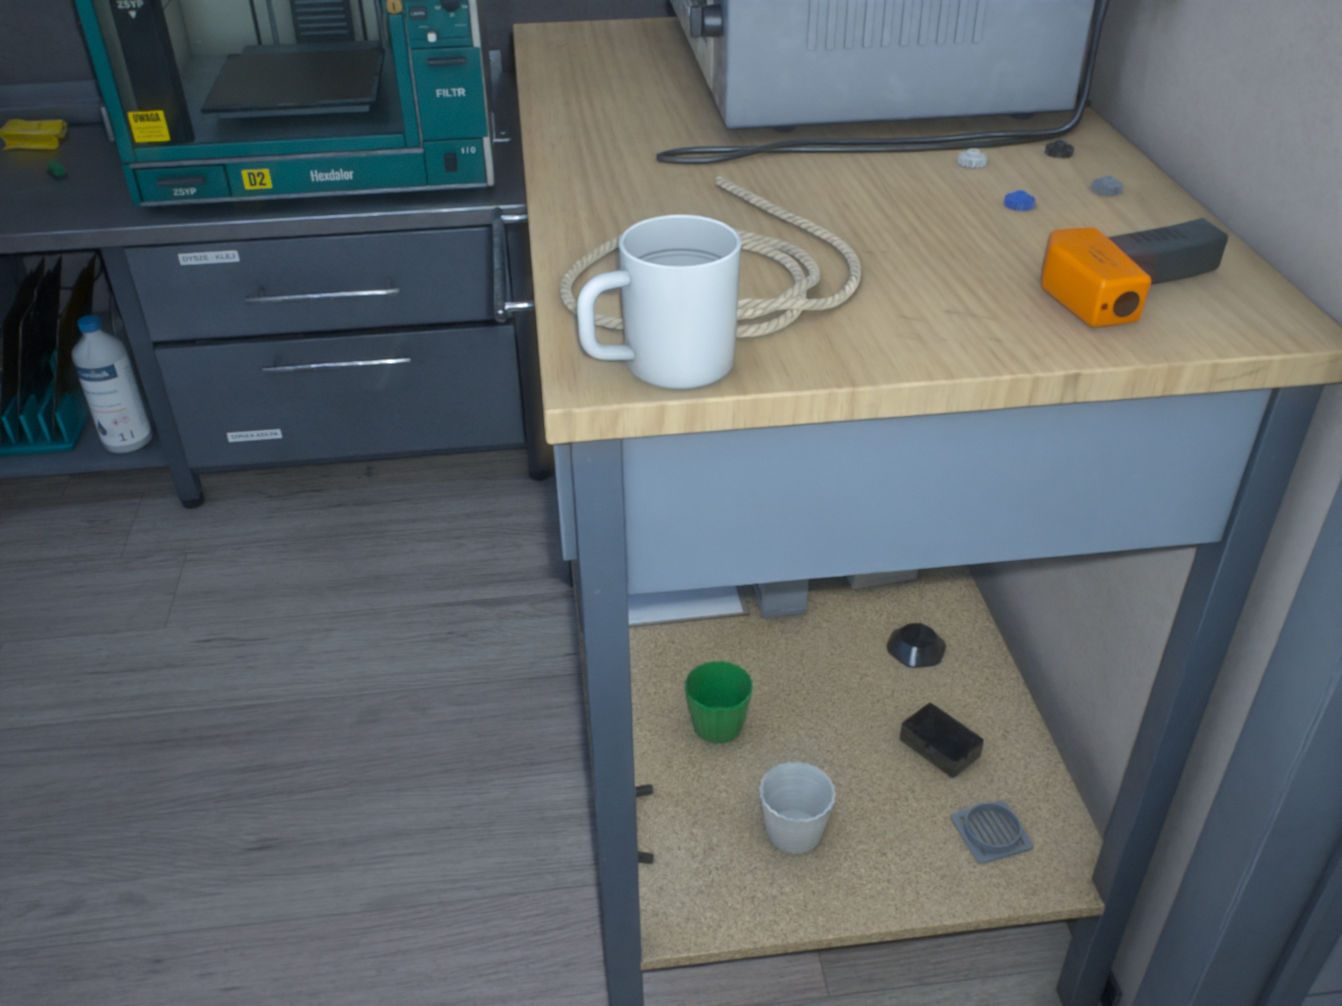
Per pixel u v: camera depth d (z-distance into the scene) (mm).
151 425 2261
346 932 1537
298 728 1808
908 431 909
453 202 1964
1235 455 964
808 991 1469
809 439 902
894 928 1289
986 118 1271
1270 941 1181
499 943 1523
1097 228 969
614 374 872
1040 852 1364
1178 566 1199
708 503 925
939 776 1451
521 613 2003
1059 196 1113
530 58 1436
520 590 2049
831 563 978
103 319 2583
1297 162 962
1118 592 1333
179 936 1534
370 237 1955
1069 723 1493
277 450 2169
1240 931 1163
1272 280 980
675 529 936
